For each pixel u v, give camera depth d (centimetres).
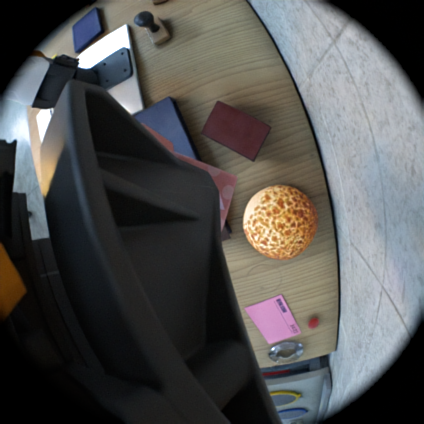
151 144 6.0
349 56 9.7
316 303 35.6
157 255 5.0
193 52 28.0
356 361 21.6
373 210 15.7
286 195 27.4
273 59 26.0
